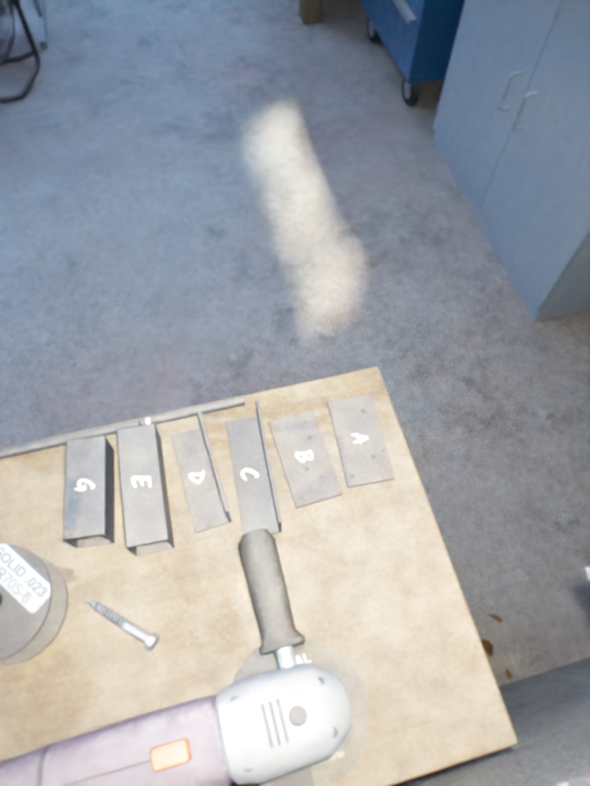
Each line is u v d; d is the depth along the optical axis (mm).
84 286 1851
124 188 2067
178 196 2050
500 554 1458
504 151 1726
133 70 2407
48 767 409
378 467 586
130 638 510
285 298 1837
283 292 1849
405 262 1915
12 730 474
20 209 2013
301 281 1871
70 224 1980
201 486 576
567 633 1368
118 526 559
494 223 1875
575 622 1380
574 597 1408
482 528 1489
